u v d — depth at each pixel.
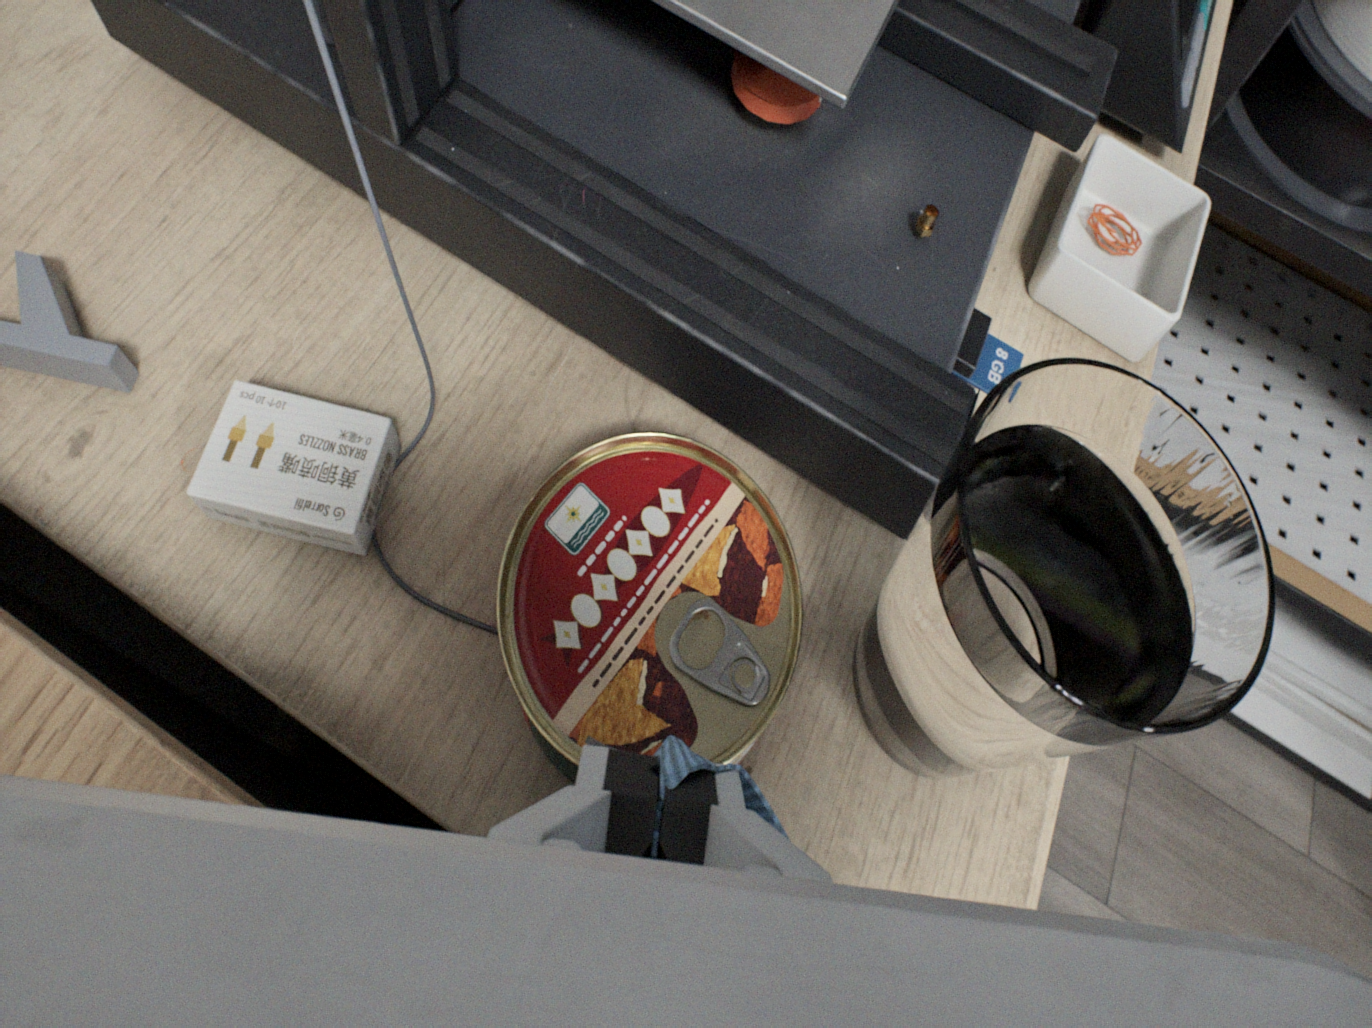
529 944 0.080
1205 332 0.945
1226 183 0.602
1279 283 0.990
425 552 0.288
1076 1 0.385
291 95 0.302
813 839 0.268
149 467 0.288
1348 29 0.549
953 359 0.294
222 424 0.278
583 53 0.330
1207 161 0.605
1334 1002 0.093
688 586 0.259
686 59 0.336
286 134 0.324
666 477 0.275
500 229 0.293
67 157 0.334
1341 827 1.069
